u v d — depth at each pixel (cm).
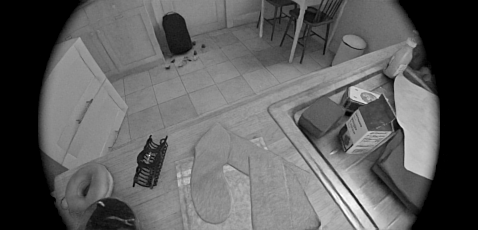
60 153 88.3
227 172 34.1
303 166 35.0
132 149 37.6
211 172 31.9
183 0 193.4
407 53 43.5
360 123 31.2
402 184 30.2
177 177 33.6
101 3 124.6
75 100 101.9
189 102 165.3
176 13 195.4
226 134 38.8
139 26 156.3
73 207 26.6
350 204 30.2
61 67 87.9
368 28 159.0
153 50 181.0
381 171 33.0
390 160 32.9
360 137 31.2
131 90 176.5
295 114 43.0
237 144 37.2
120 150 37.4
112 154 36.8
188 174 33.9
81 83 106.7
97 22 134.1
